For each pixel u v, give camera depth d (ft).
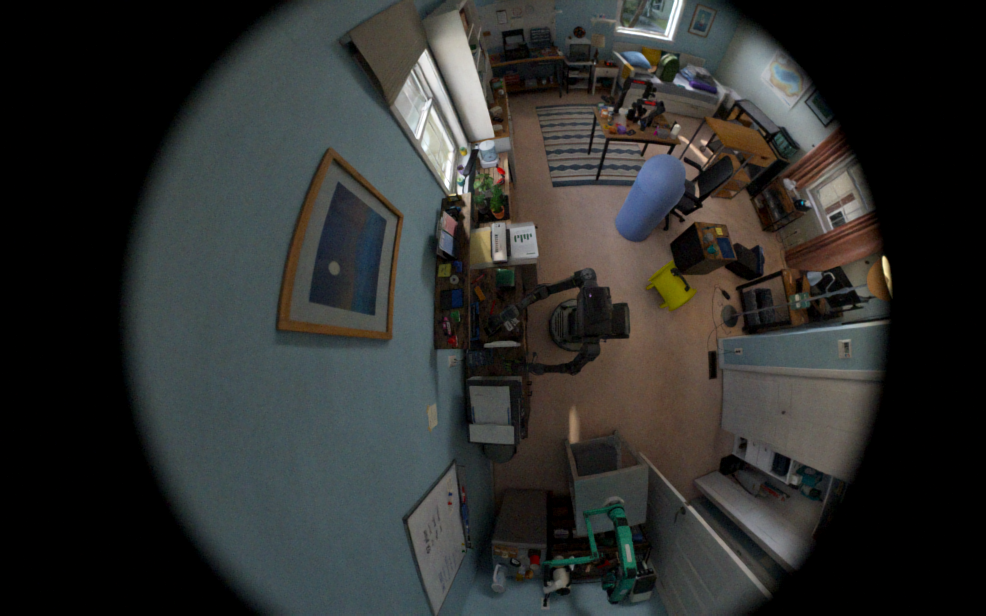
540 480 6.458
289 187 1.076
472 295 5.296
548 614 2.328
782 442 2.516
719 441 5.223
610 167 7.602
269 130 0.737
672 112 7.252
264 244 0.957
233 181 0.615
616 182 7.457
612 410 6.402
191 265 0.456
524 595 2.981
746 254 5.203
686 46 4.234
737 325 5.716
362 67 1.332
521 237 5.324
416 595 1.588
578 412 6.620
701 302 6.206
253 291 0.900
